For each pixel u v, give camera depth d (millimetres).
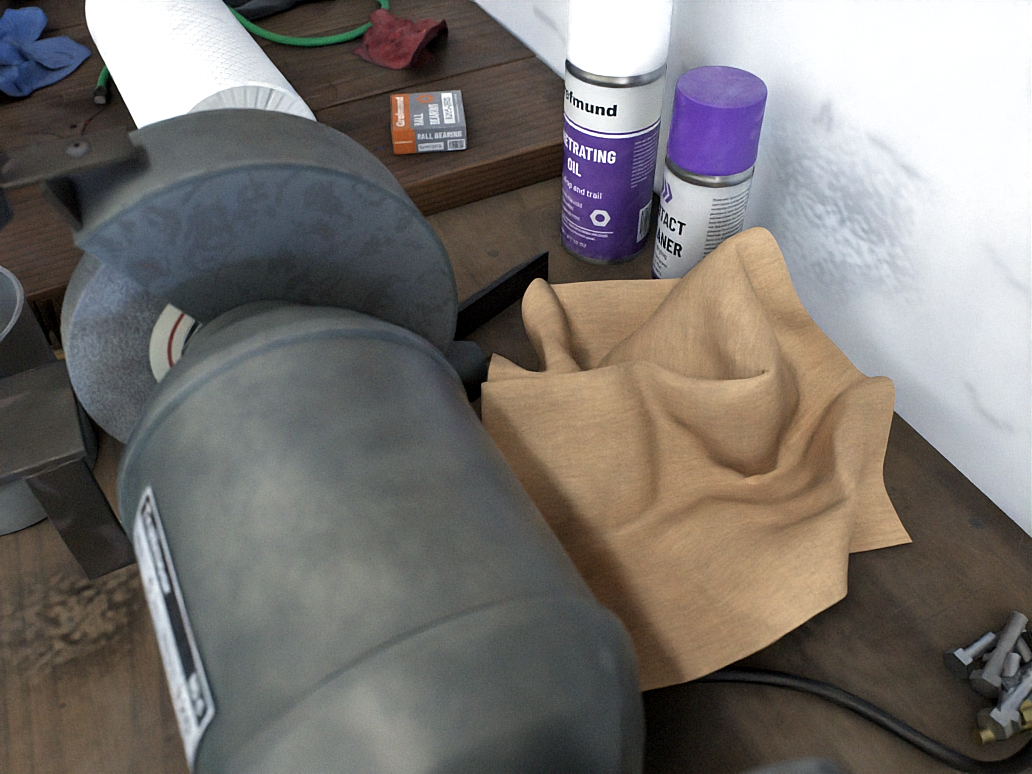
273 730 215
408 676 214
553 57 808
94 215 318
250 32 866
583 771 223
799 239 585
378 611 227
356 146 385
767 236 509
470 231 682
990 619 447
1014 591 458
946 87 442
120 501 309
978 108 430
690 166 505
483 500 266
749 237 507
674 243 546
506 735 214
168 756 404
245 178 328
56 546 484
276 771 212
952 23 427
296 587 236
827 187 545
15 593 464
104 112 760
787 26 528
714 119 480
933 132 459
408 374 304
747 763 399
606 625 251
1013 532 483
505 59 817
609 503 477
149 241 326
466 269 649
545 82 785
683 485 504
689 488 503
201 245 337
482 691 216
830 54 505
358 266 378
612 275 643
